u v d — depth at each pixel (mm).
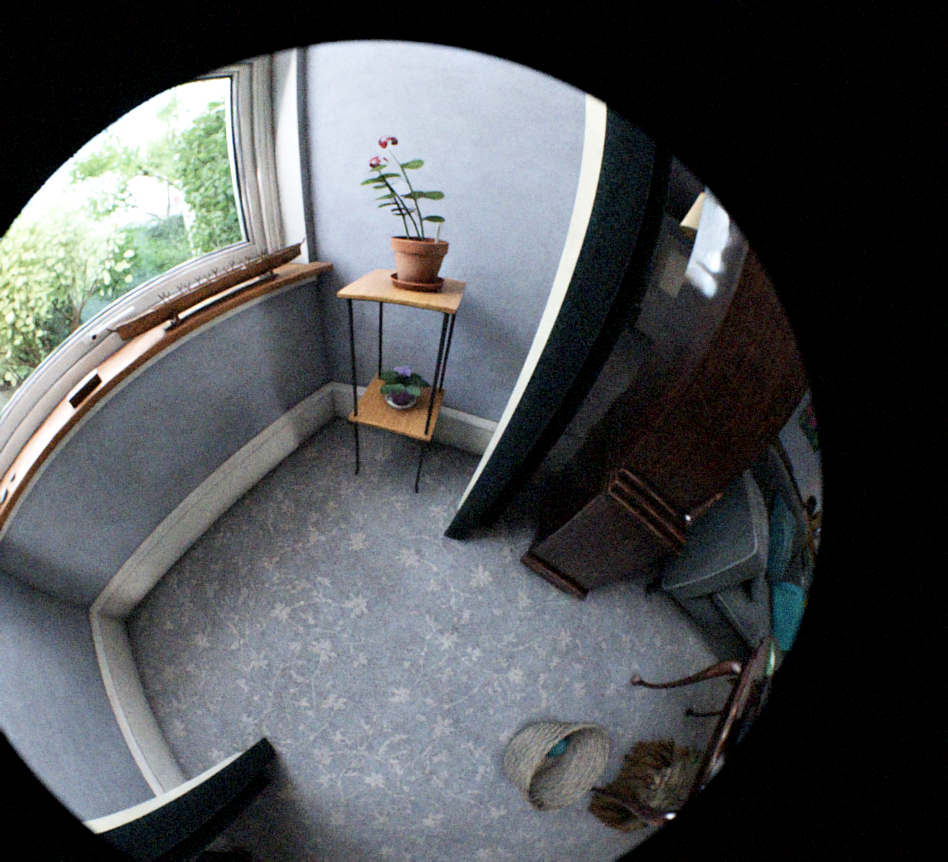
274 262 559
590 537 606
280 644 760
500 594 845
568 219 339
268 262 544
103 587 619
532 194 327
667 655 585
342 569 904
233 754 522
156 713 548
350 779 511
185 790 225
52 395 339
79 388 326
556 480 1035
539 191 310
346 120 245
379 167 285
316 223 575
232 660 716
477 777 492
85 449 437
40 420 328
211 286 468
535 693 642
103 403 418
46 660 250
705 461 276
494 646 750
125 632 696
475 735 586
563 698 612
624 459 450
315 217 556
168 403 610
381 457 1156
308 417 1138
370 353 965
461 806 425
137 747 352
